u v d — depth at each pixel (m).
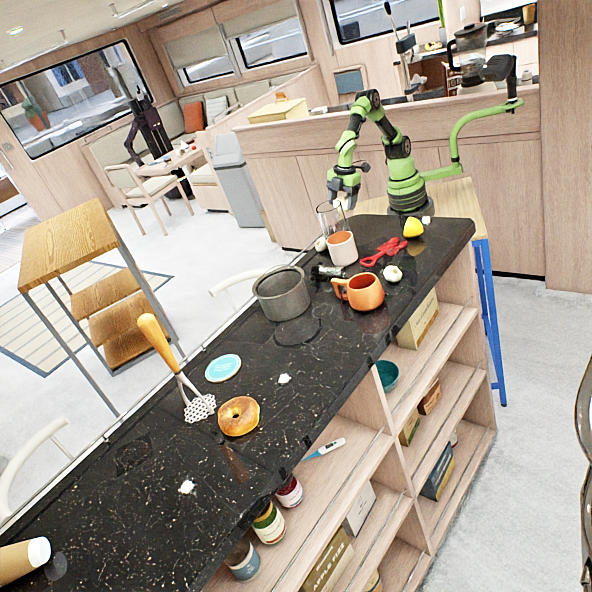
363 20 6.925
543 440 1.856
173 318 3.569
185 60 6.503
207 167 5.042
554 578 1.489
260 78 5.835
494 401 2.070
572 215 2.215
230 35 5.769
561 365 2.112
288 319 1.271
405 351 1.476
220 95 6.307
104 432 1.103
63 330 3.992
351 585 1.248
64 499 1.006
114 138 6.287
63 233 2.723
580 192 2.133
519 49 3.474
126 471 1.013
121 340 3.418
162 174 5.390
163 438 1.058
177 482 0.943
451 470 1.762
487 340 2.372
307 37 5.147
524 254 2.542
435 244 1.346
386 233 1.487
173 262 4.427
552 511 1.642
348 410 1.299
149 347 3.243
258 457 0.929
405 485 1.359
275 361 1.151
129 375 3.139
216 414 1.066
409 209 1.765
